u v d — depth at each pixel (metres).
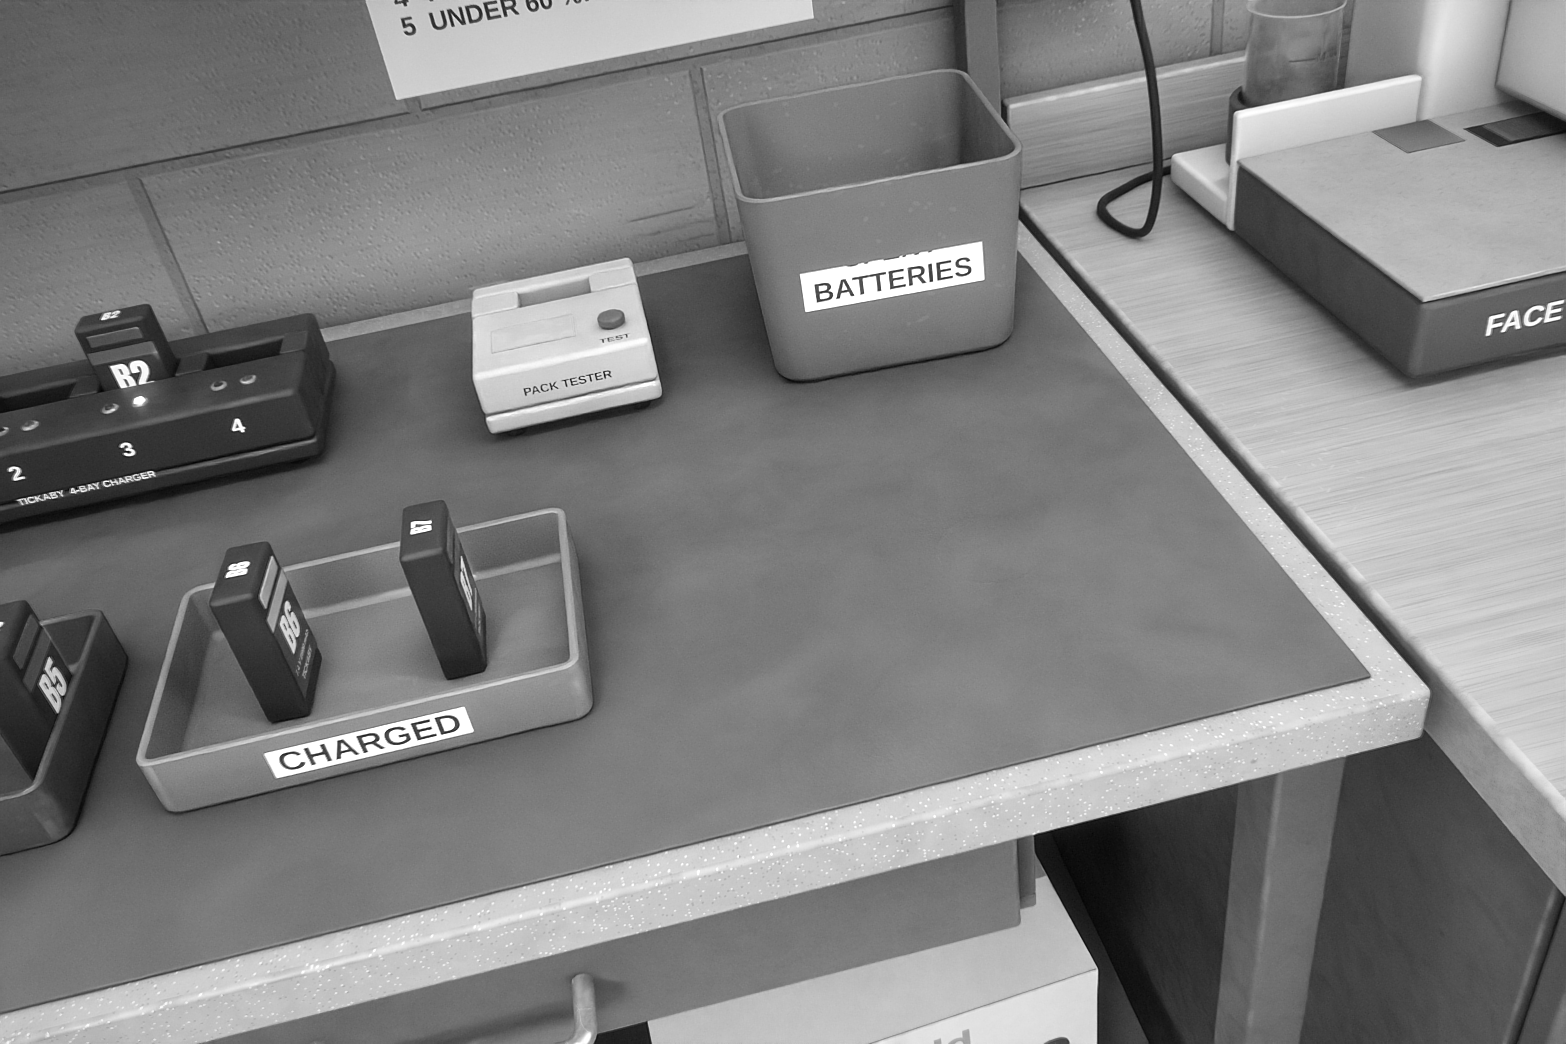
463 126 0.943
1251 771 0.571
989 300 0.813
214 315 0.985
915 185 0.758
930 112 0.904
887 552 0.688
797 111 0.894
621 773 0.586
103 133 0.899
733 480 0.760
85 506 0.833
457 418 0.860
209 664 0.680
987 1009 0.936
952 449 0.755
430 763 0.607
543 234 0.999
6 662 0.584
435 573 0.608
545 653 0.653
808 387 0.832
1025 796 0.552
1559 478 0.666
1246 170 0.868
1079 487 0.710
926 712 0.591
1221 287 0.868
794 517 0.723
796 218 0.761
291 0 0.876
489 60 0.920
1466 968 0.646
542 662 0.648
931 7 0.960
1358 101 0.873
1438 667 0.576
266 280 0.977
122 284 0.958
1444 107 0.888
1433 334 0.720
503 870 0.551
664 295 0.964
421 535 0.613
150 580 0.757
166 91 0.892
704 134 0.980
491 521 0.697
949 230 0.779
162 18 0.867
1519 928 0.592
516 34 0.914
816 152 0.910
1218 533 0.664
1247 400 0.759
